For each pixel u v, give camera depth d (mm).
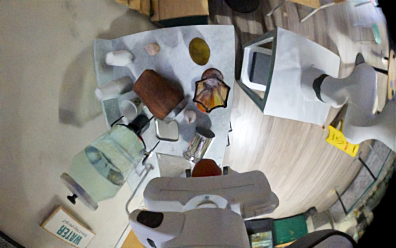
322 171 1154
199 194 138
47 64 266
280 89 466
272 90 481
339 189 993
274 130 1289
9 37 103
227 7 1007
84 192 210
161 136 604
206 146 460
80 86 420
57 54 296
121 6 552
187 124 544
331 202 1161
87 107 464
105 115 534
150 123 597
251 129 1378
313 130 1089
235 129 1439
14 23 101
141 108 505
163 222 92
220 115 490
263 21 944
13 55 136
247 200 118
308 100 417
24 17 127
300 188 1406
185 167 639
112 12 504
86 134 458
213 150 553
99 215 446
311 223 1243
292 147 1267
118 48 512
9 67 132
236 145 1504
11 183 104
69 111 376
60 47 301
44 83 266
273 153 1384
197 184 178
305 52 362
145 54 489
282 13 825
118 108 617
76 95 405
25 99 202
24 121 198
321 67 345
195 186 173
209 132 517
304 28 777
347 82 142
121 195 658
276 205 100
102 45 462
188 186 176
